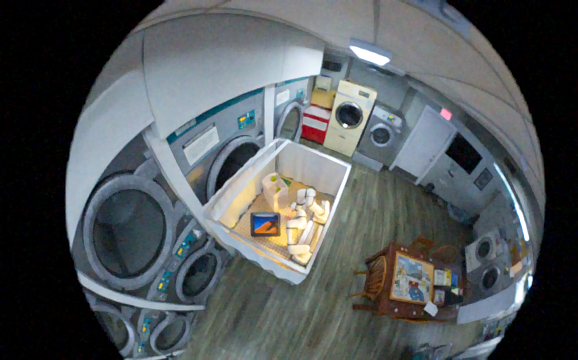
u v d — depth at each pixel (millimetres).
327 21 452
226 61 508
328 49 1776
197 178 914
